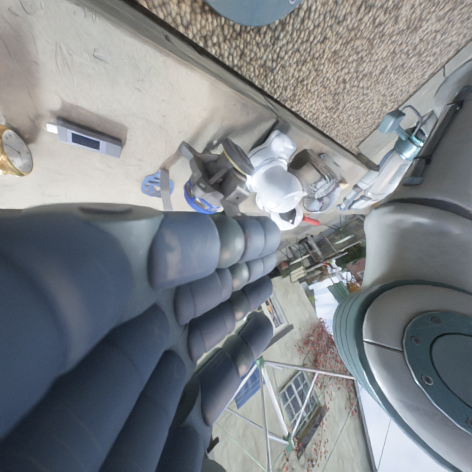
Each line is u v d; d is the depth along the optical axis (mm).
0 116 144
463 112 160
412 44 676
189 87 176
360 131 1036
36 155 176
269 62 542
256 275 53
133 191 263
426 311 88
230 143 181
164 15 385
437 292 92
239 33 457
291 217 334
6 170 137
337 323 139
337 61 621
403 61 727
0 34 112
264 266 55
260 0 392
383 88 813
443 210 117
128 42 136
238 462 2914
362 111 894
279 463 3160
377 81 765
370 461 3888
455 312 84
